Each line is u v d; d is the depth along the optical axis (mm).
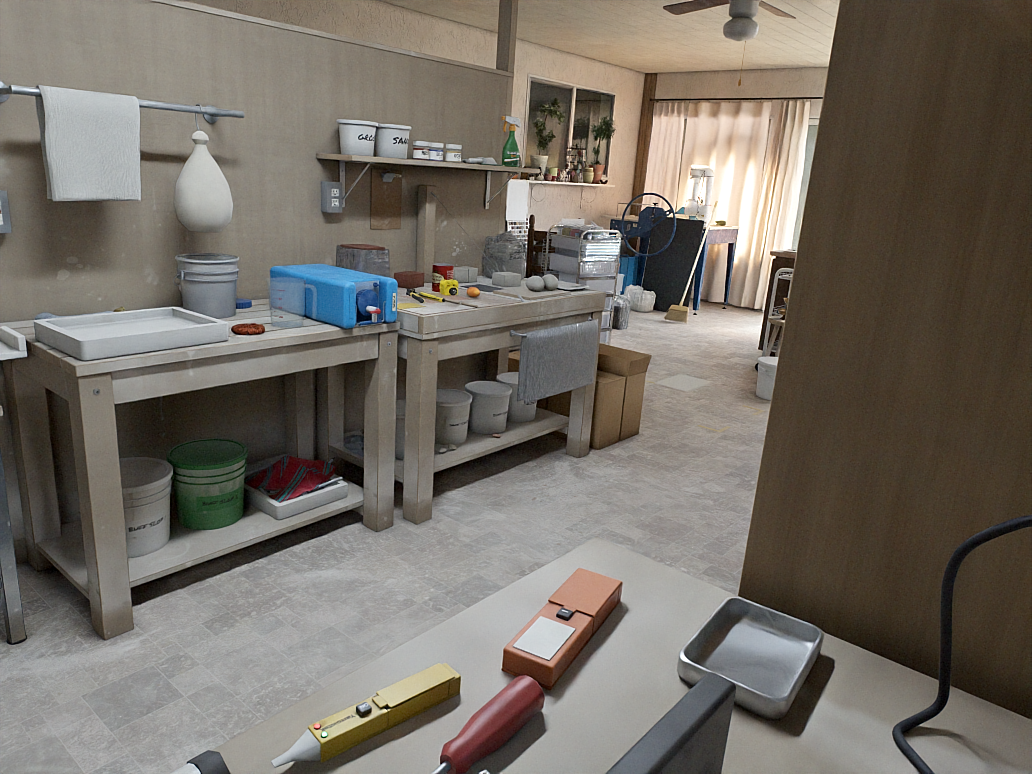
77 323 2076
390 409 2649
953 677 670
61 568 2197
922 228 624
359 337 2476
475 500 3062
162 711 1800
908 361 649
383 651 2075
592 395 3553
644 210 7895
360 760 517
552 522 2913
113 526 1985
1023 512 612
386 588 2384
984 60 577
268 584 2363
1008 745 572
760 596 780
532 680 568
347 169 2977
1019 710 639
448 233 3477
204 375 2090
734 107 8049
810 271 690
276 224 2797
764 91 7850
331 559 2536
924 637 680
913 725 578
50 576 2328
